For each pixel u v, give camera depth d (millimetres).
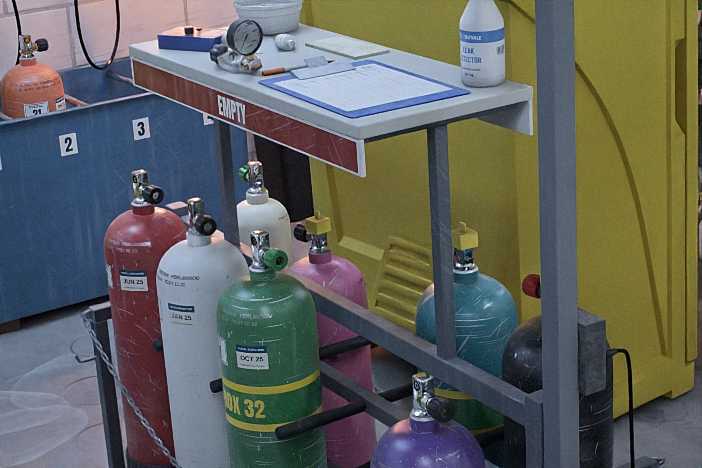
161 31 5011
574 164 2211
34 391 4051
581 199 3432
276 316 2747
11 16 4725
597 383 2329
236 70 2713
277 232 3329
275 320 2746
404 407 3829
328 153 2433
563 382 2310
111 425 3432
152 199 3146
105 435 3456
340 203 3867
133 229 3161
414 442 2400
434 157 2463
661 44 3454
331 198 3860
